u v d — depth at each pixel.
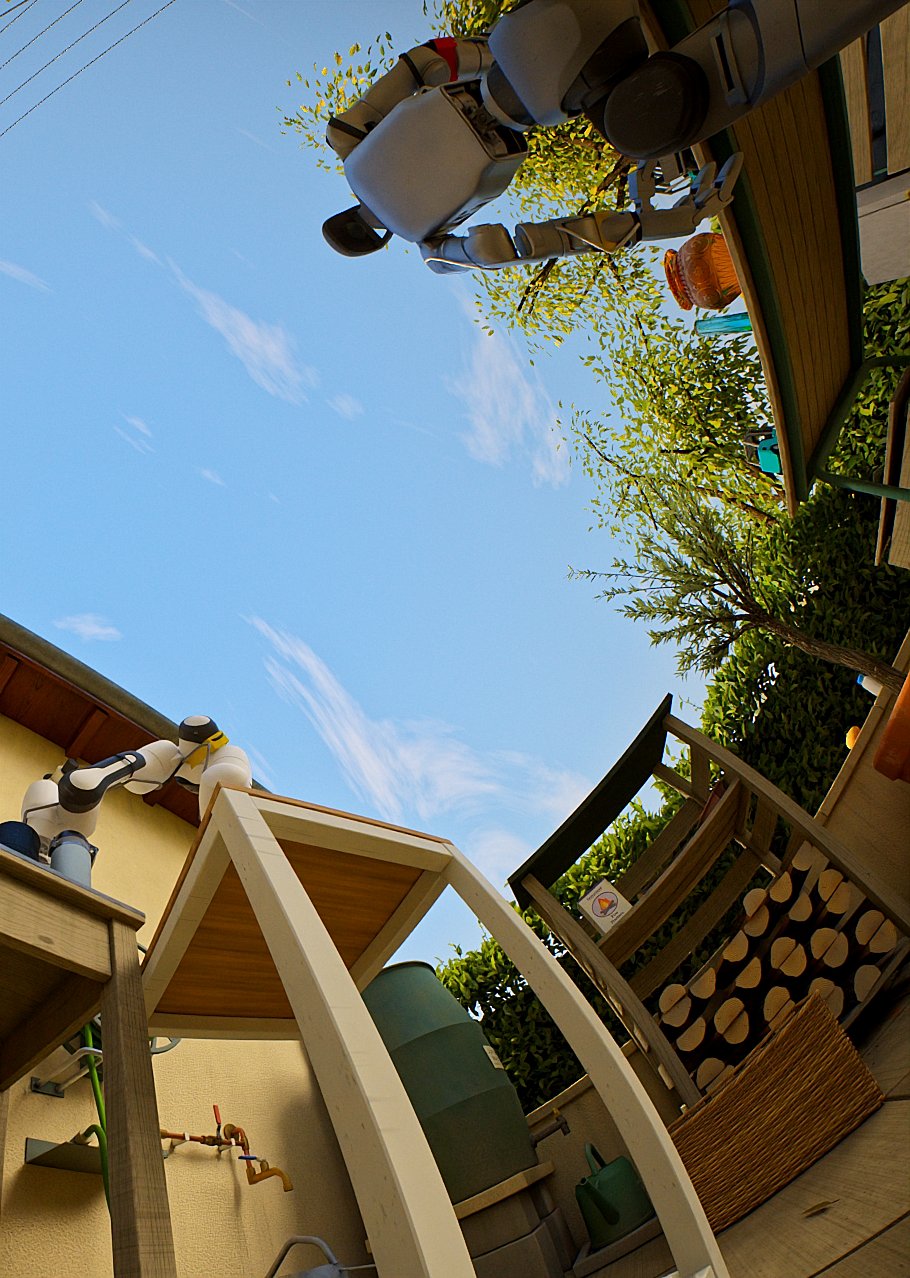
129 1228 0.353
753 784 0.476
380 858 0.526
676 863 0.704
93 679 2.192
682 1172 0.147
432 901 0.583
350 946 0.679
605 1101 0.254
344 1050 0.236
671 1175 0.151
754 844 0.565
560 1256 0.605
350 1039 0.242
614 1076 0.254
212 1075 1.356
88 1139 0.763
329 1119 1.517
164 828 2.597
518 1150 0.815
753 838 0.562
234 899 0.598
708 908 0.708
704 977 0.544
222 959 0.673
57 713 2.436
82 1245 0.748
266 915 0.358
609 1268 0.385
